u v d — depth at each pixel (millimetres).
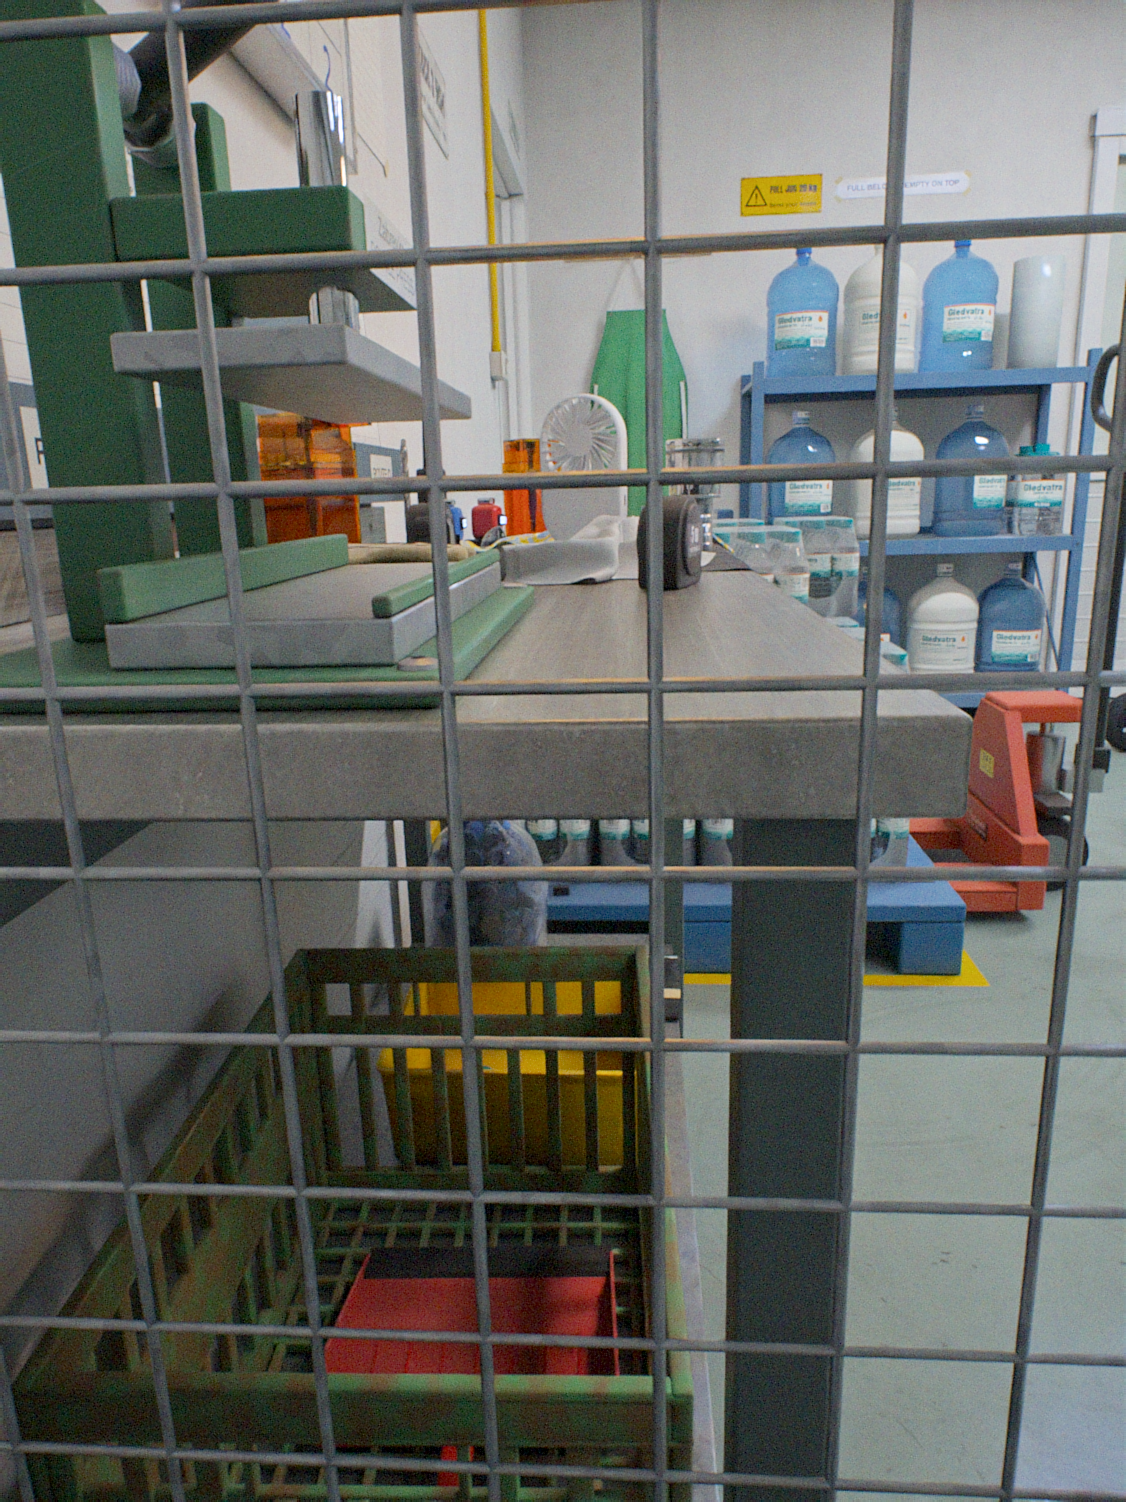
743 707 335
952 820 2540
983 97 3797
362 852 1497
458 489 237
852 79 3814
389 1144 1183
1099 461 225
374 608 359
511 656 455
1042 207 3875
